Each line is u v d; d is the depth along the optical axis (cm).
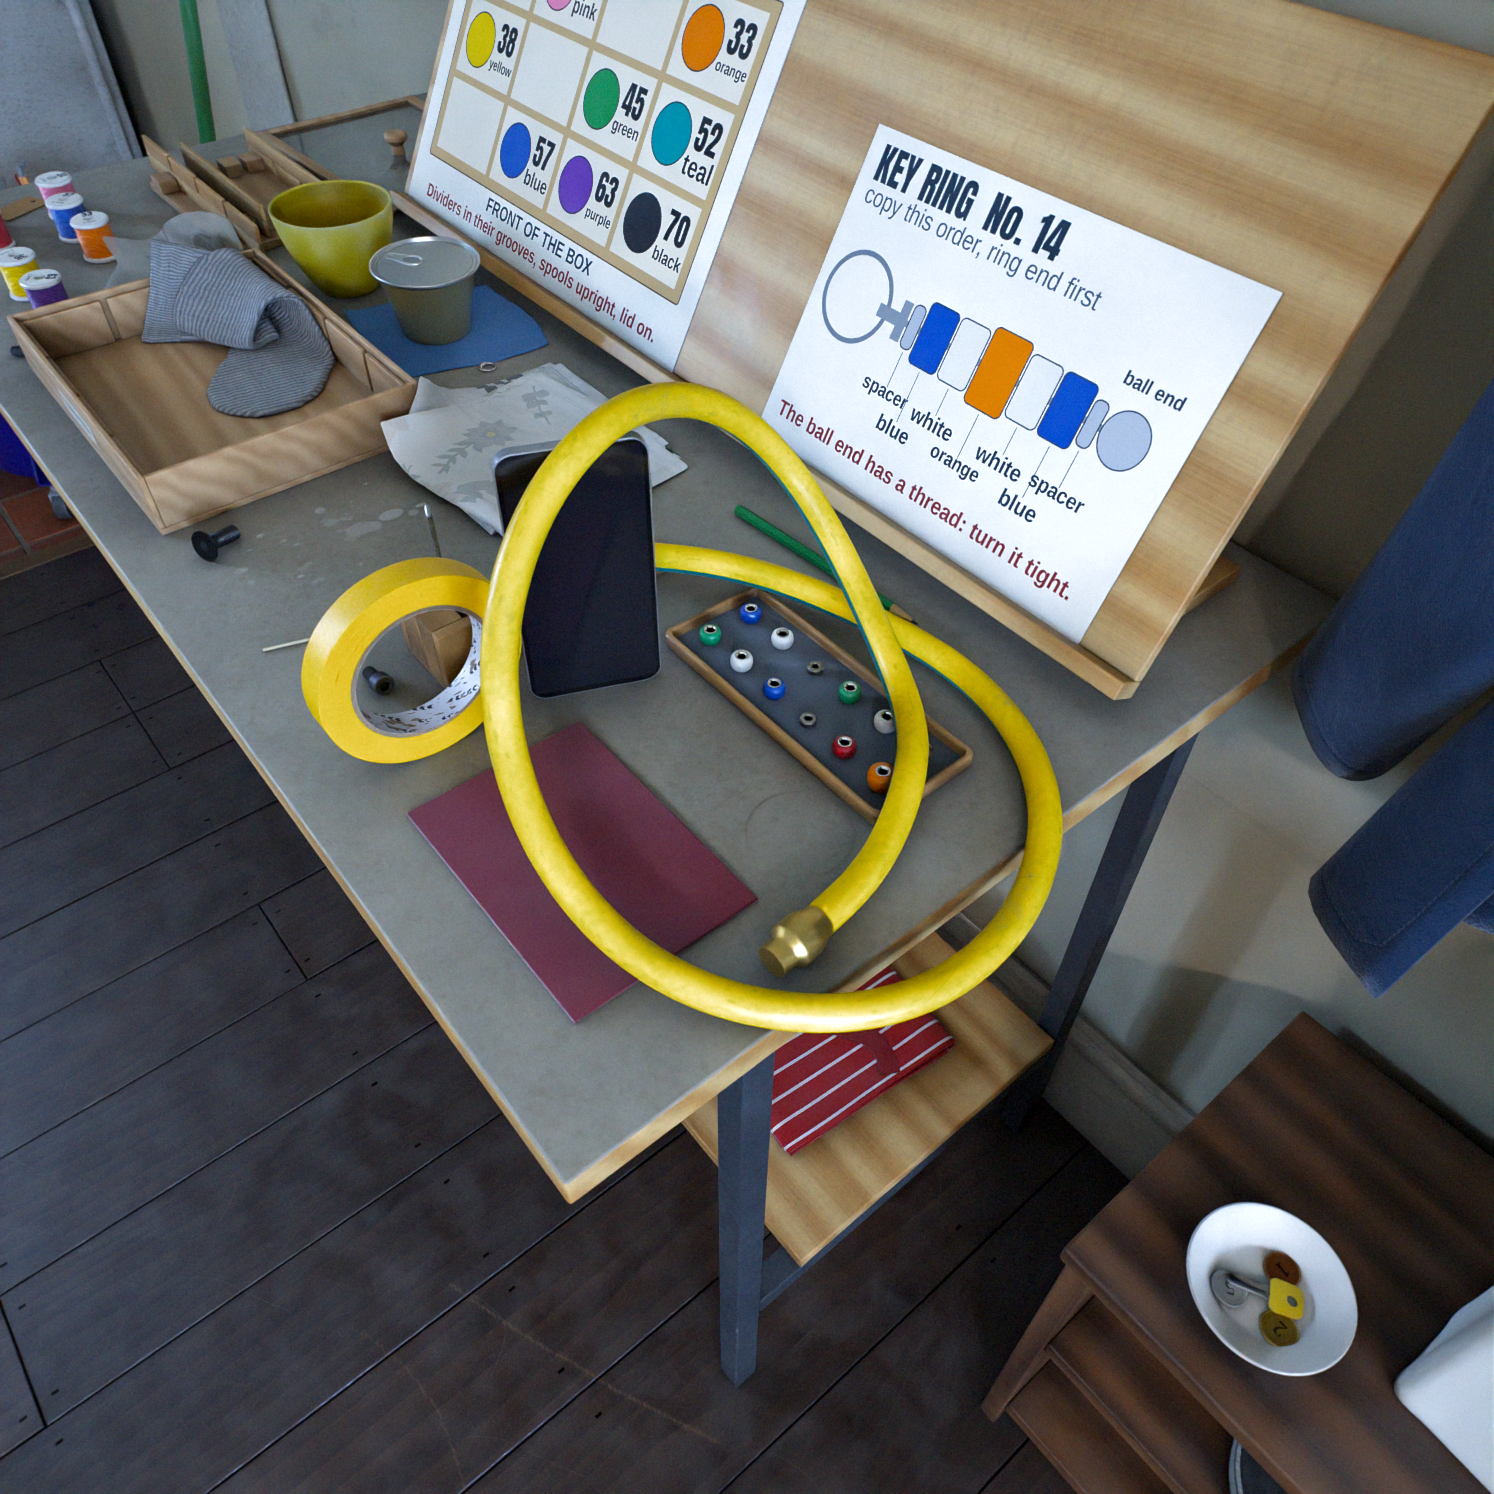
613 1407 110.4
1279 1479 71.7
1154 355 63.8
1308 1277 78.0
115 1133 127.9
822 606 71.4
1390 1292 78.4
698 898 57.7
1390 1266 79.6
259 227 107.3
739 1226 81.5
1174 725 67.0
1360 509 72.1
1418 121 54.5
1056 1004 111.0
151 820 158.1
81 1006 138.5
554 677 66.5
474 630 63.3
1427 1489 70.6
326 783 62.9
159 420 86.2
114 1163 125.6
